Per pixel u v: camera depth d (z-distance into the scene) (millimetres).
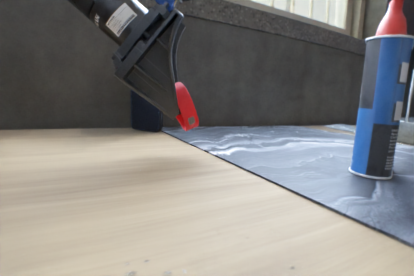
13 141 410
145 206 207
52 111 568
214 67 742
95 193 226
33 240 150
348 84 1047
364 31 1182
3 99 519
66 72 568
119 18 299
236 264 141
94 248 148
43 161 311
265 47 816
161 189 244
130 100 598
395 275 137
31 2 514
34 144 398
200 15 688
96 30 582
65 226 169
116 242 155
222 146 452
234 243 162
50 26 537
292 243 165
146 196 226
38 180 247
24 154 337
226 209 209
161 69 309
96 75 599
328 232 181
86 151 375
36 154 341
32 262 131
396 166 374
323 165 359
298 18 1036
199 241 162
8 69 515
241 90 800
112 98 624
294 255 152
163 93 319
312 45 912
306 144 522
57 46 550
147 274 129
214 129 673
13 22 506
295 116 932
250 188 260
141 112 586
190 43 695
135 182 259
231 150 423
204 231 174
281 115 899
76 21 559
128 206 205
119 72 290
